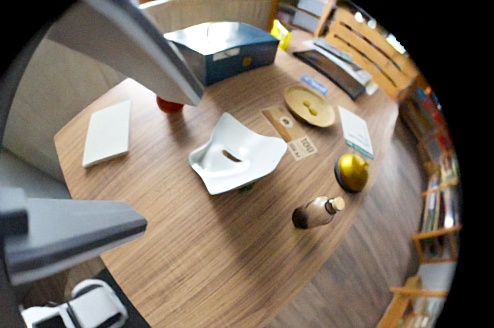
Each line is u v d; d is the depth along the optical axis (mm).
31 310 233
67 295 963
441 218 733
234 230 258
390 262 1037
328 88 353
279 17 808
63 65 444
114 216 61
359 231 1109
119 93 330
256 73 348
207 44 253
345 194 275
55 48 329
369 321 915
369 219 1133
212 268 245
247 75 344
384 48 240
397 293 859
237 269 245
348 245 1084
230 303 233
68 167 283
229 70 314
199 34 269
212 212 264
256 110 314
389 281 993
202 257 248
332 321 946
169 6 494
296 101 319
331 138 305
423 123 1121
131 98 324
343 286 1010
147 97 323
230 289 238
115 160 284
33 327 214
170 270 243
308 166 286
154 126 301
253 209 266
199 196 269
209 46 251
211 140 275
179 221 260
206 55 245
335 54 392
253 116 309
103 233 50
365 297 976
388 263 1036
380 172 1252
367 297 974
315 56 381
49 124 642
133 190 271
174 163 282
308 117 308
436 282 620
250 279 241
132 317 813
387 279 1000
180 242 253
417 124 1374
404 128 1514
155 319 224
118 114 298
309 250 251
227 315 228
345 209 268
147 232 256
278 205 268
